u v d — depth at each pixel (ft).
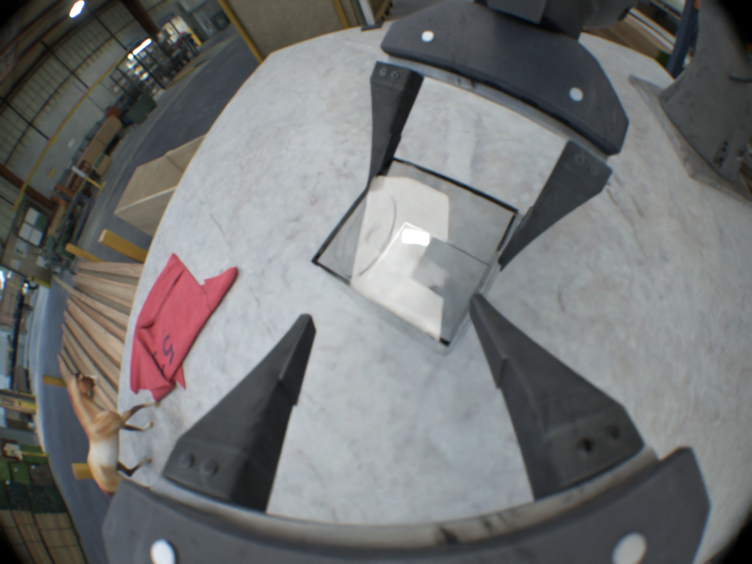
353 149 1.122
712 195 0.508
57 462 6.054
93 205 12.510
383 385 0.767
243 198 1.224
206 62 15.503
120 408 1.067
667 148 0.674
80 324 2.314
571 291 0.692
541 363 0.188
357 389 0.782
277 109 1.474
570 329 0.659
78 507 4.329
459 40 0.264
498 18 0.216
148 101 14.480
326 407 0.787
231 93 8.779
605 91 0.188
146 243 6.601
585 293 0.675
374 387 0.771
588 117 0.220
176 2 18.362
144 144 11.417
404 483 0.645
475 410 0.671
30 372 14.509
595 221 0.728
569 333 0.657
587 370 0.602
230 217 1.205
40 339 12.442
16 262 9.875
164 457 0.874
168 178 4.594
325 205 1.049
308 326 0.323
